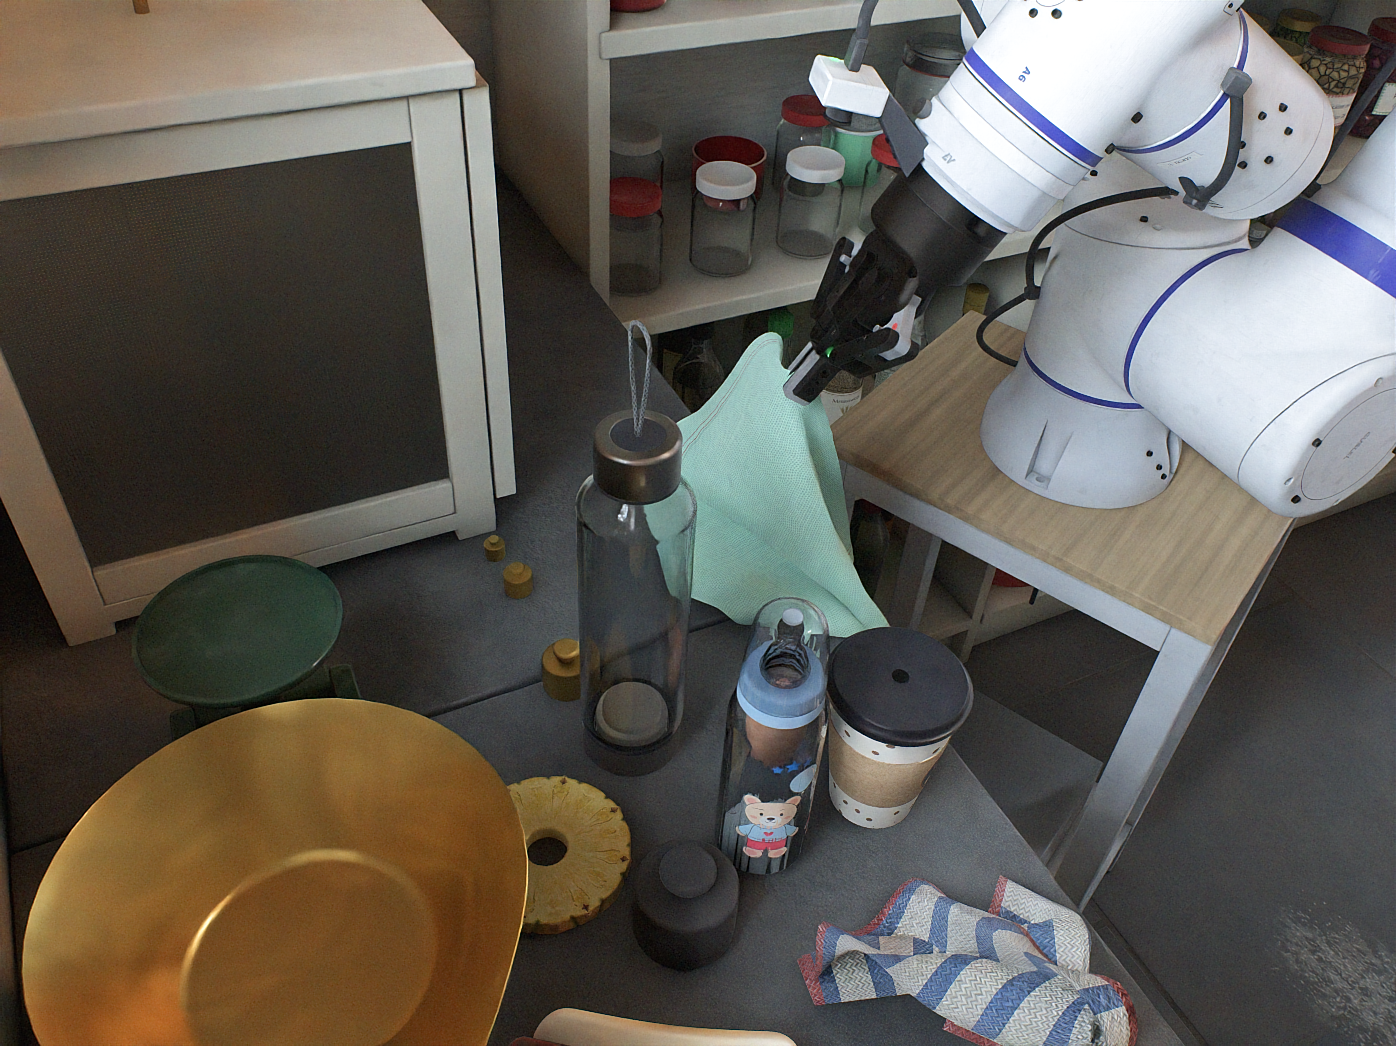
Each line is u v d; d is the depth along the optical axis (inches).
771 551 34.96
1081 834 50.15
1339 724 77.72
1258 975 64.18
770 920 26.37
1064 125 25.32
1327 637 83.63
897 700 25.61
